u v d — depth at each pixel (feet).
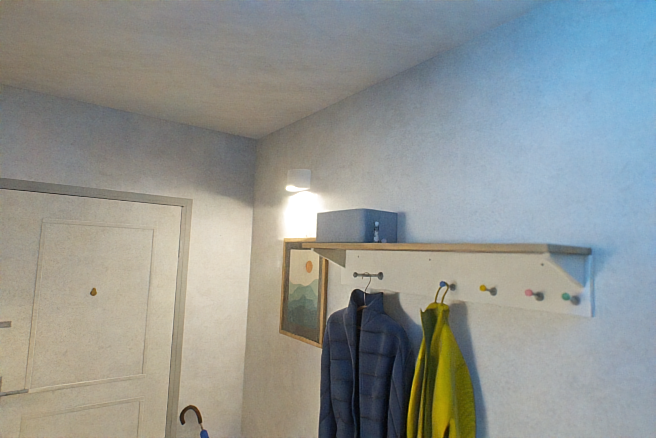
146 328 7.500
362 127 6.119
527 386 3.794
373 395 4.804
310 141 7.292
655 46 3.211
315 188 7.026
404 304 5.127
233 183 8.765
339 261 6.008
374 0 4.012
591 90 3.565
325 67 5.493
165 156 7.956
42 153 6.785
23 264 6.490
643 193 3.192
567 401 3.506
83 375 6.891
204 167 8.406
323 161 6.896
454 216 4.625
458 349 4.203
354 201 6.122
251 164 9.041
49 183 6.788
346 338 5.480
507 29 4.284
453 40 4.689
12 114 6.575
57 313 6.721
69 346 6.795
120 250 7.324
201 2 4.156
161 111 7.529
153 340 7.572
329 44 4.887
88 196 7.112
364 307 5.236
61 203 6.834
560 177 3.715
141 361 7.433
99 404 6.995
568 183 3.654
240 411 8.589
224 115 7.613
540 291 3.712
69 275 6.847
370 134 5.954
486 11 4.118
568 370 3.521
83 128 7.156
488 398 4.100
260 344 8.175
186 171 8.183
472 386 4.156
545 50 3.931
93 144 7.234
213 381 8.283
